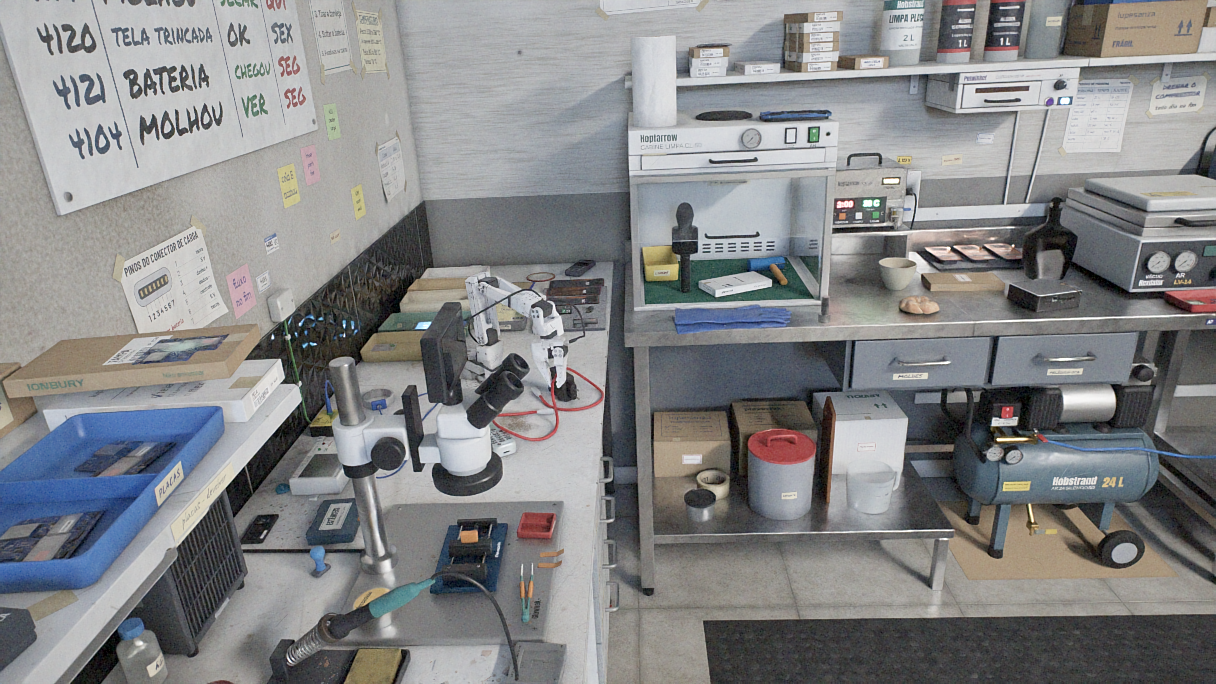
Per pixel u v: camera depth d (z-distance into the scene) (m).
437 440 1.002
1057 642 2.012
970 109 2.059
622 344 2.617
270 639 0.991
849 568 2.326
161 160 1.093
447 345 0.935
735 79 2.047
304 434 1.504
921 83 2.269
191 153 1.168
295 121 1.531
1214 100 2.258
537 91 2.316
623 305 2.563
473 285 1.535
